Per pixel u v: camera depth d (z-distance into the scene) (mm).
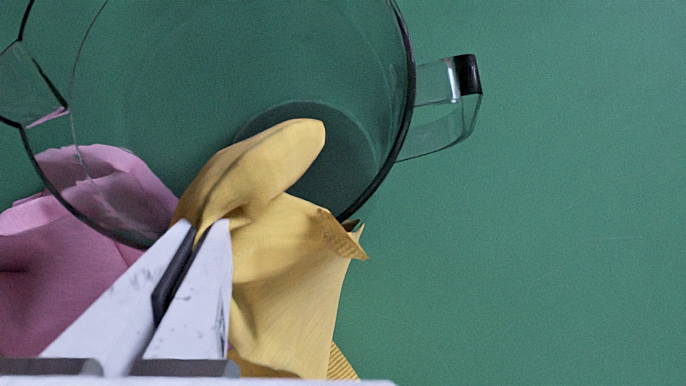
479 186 293
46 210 285
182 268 112
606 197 286
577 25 307
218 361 75
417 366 278
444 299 283
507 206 290
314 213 150
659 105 294
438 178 296
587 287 278
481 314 280
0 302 271
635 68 299
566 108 298
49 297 249
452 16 314
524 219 288
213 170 132
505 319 279
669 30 301
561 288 279
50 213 285
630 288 276
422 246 290
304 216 151
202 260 108
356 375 277
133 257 261
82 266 247
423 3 318
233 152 133
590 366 271
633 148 290
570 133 295
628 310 274
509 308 280
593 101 297
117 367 84
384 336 282
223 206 124
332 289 231
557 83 301
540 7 311
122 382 55
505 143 297
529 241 285
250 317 167
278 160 128
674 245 279
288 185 136
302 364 221
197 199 124
